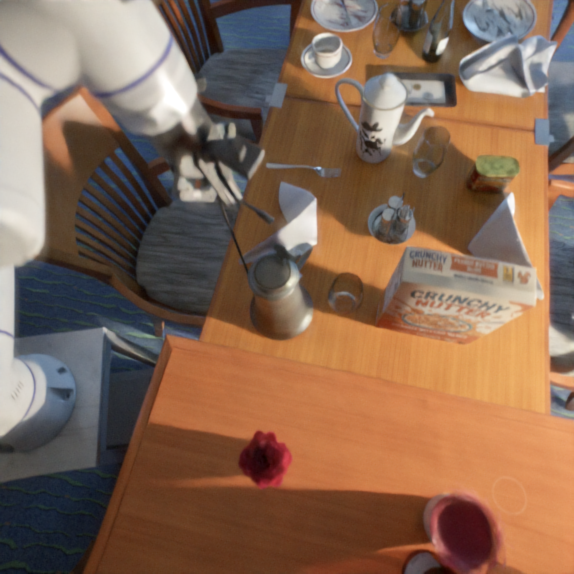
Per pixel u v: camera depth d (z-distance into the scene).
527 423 0.738
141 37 0.358
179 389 0.775
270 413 0.754
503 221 0.831
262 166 1.097
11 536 1.463
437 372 0.882
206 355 0.798
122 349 1.033
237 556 0.673
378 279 0.966
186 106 0.423
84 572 0.683
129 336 1.707
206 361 0.793
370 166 1.085
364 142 1.027
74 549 1.436
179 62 0.405
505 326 0.914
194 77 0.435
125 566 0.675
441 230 1.008
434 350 0.900
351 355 0.902
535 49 1.166
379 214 1.017
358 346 0.909
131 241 1.314
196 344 0.812
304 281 0.970
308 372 0.782
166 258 1.292
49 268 1.836
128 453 0.743
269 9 2.412
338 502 0.697
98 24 0.332
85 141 1.069
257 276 0.725
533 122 1.119
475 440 0.725
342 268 0.979
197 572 0.667
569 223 1.829
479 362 0.887
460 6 1.296
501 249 0.904
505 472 0.705
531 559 0.661
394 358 0.896
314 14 1.279
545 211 1.017
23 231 0.307
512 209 0.965
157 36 0.372
